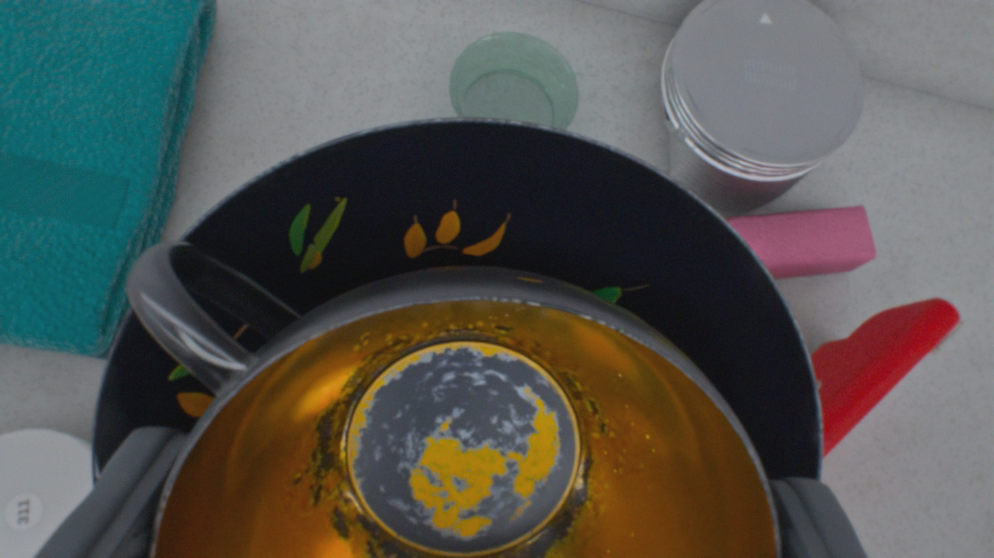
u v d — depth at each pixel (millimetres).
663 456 165
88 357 352
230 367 117
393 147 146
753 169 360
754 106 361
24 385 346
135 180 337
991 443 391
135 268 119
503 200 158
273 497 164
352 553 177
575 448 177
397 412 173
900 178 424
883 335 323
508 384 173
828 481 376
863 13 392
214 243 149
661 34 430
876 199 419
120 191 334
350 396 171
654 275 164
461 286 119
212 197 377
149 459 135
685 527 162
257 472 160
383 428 174
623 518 174
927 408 392
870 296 404
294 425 164
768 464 170
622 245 161
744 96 362
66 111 339
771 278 154
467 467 177
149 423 161
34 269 321
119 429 157
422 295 117
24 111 337
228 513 154
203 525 146
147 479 131
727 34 370
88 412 346
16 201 327
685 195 149
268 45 401
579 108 412
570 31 424
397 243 163
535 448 177
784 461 168
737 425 124
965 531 378
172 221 372
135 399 157
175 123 366
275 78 397
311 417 167
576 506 180
